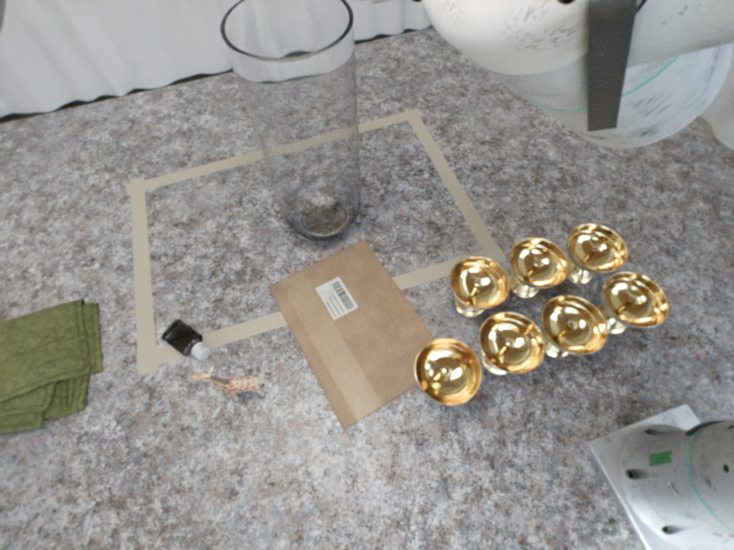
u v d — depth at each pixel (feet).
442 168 2.950
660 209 2.715
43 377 2.151
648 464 1.782
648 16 0.460
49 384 2.159
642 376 2.172
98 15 2.980
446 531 1.851
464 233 2.663
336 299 2.434
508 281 2.180
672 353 2.229
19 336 2.265
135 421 2.129
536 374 2.193
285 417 2.118
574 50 0.503
